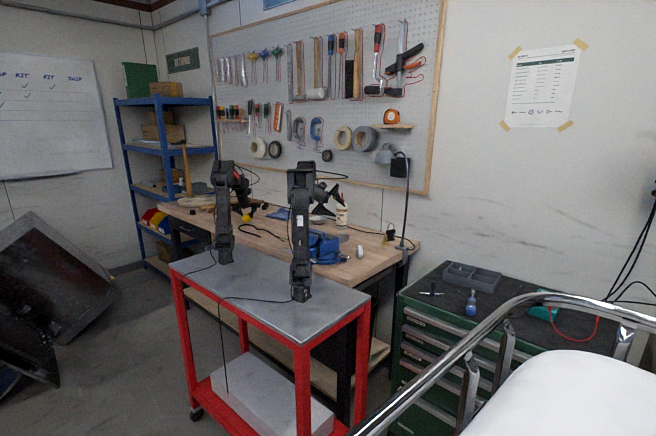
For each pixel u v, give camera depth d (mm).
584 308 654
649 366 1067
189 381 1684
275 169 2400
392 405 410
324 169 2088
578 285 1344
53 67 2716
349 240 1783
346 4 1724
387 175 1793
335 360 1806
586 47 1165
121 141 3124
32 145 2721
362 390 1341
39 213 2853
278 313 1127
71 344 2376
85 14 2804
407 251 1665
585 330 1104
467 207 1571
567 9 1177
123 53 3055
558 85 1241
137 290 3114
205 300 2557
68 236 3038
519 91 1327
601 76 1158
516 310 652
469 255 1617
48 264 2184
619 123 1154
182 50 2926
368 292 2110
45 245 2151
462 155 1532
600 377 503
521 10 1265
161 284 3225
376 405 1874
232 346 2355
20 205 2753
